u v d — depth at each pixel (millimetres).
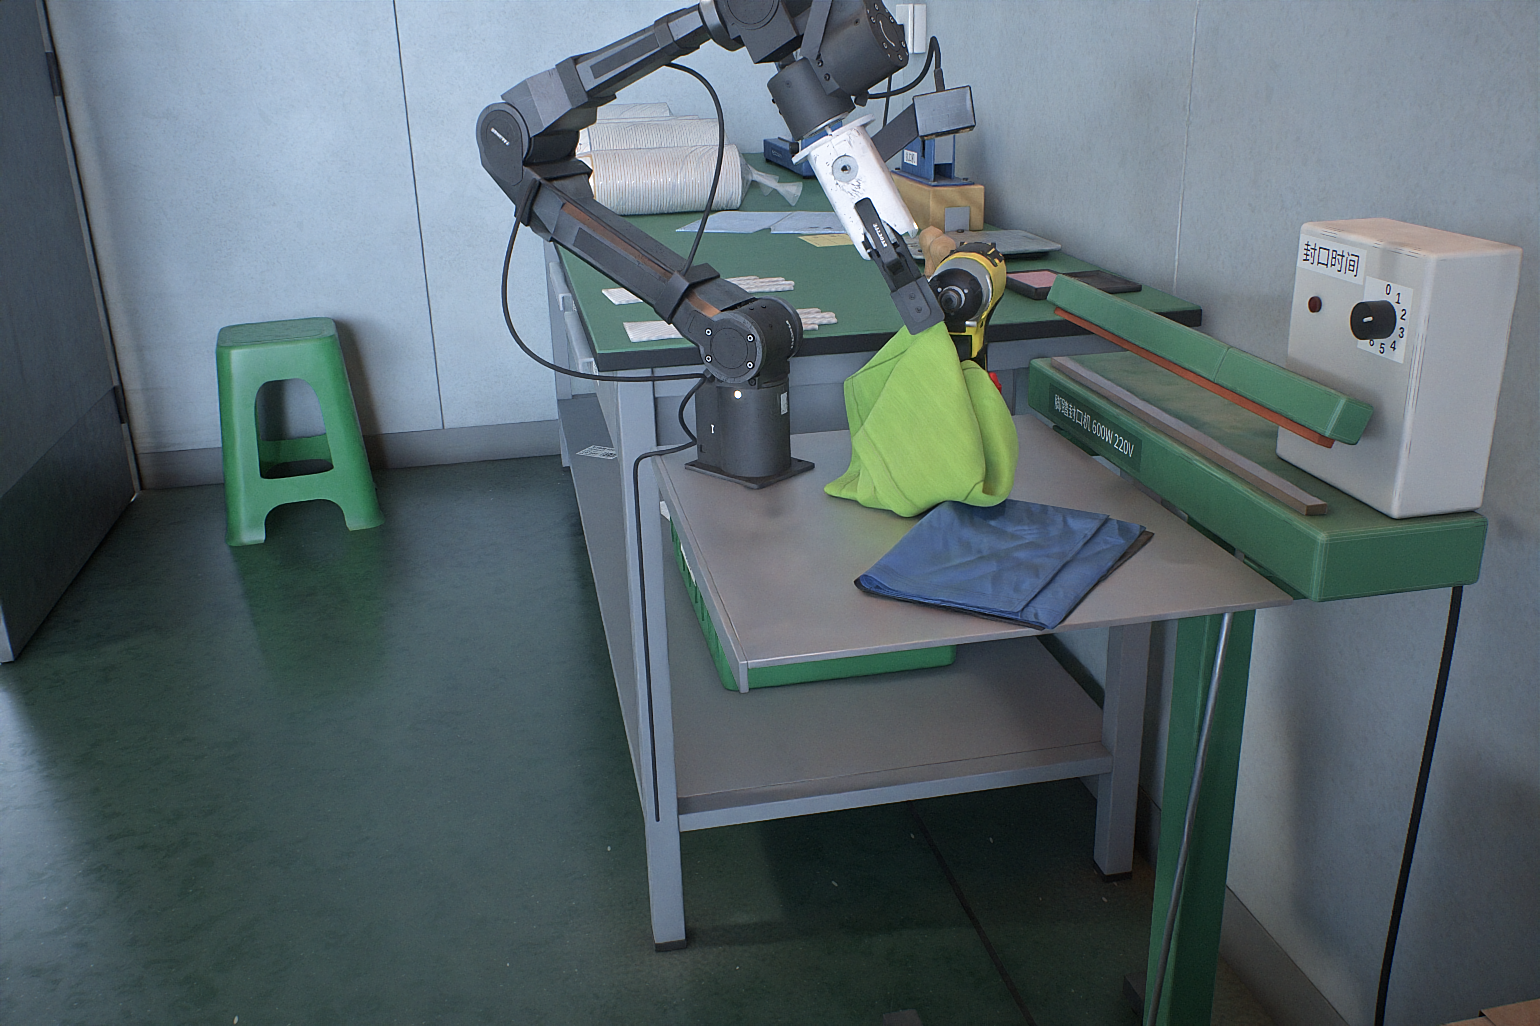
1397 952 1333
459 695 2402
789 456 1214
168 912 1832
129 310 3383
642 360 1437
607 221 1208
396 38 3295
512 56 3361
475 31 3325
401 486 3506
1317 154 1338
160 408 3479
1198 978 1325
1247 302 1490
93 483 3142
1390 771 1317
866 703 1918
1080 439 1266
